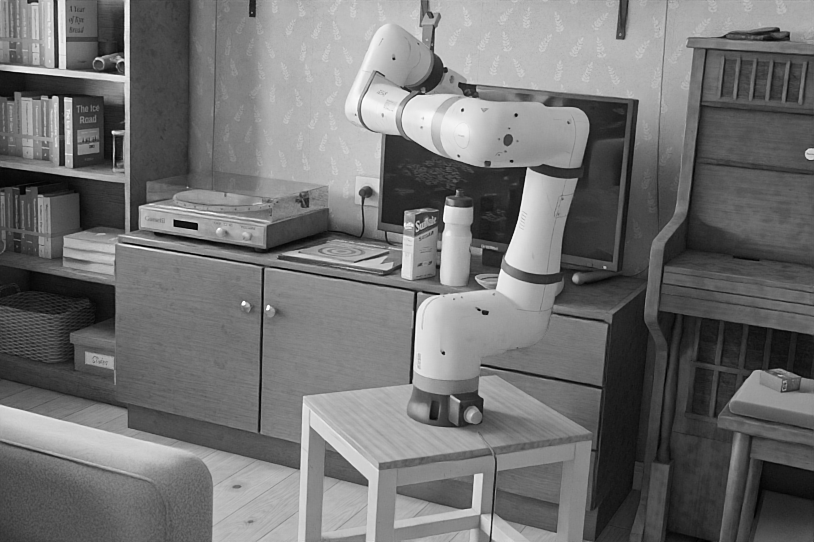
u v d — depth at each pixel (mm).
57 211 3709
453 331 2250
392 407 2380
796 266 2593
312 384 3053
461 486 2983
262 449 3236
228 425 3198
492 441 2221
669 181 3003
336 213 3449
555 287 2355
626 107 2757
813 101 2551
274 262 3056
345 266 2992
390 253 3155
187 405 3247
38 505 1746
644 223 3052
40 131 3634
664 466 2731
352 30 3314
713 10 2876
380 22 3272
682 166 2696
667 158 2994
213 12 3504
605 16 2995
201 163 3625
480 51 3160
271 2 3411
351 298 2952
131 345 3295
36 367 3673
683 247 2720
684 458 2794
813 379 2620
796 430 2265
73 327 3742
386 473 2101
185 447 3312
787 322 2438
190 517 1688
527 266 2313
